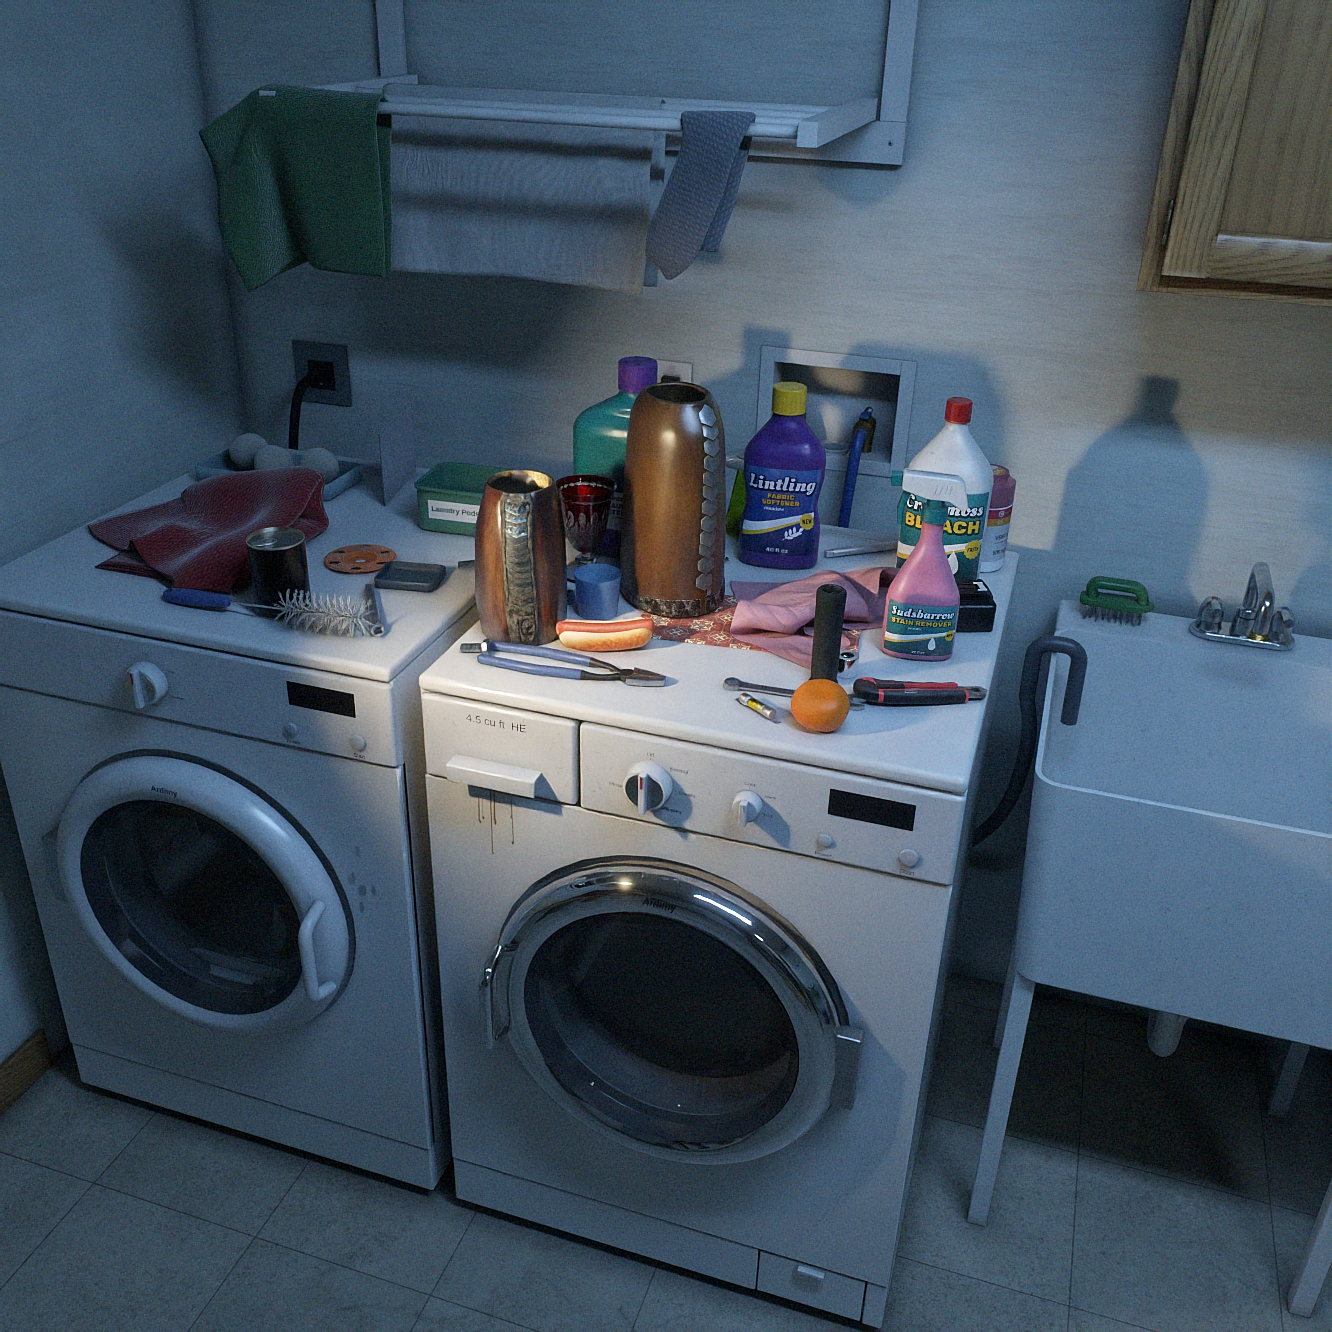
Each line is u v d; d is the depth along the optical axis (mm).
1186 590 2134
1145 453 2059
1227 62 1521
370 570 1901
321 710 1706
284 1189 2118
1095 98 1867
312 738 1734
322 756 1748
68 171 2041
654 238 1723
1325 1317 1957
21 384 2023
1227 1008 1746
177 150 2269
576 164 1906
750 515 1928
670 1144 1799
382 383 2447
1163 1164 2205
